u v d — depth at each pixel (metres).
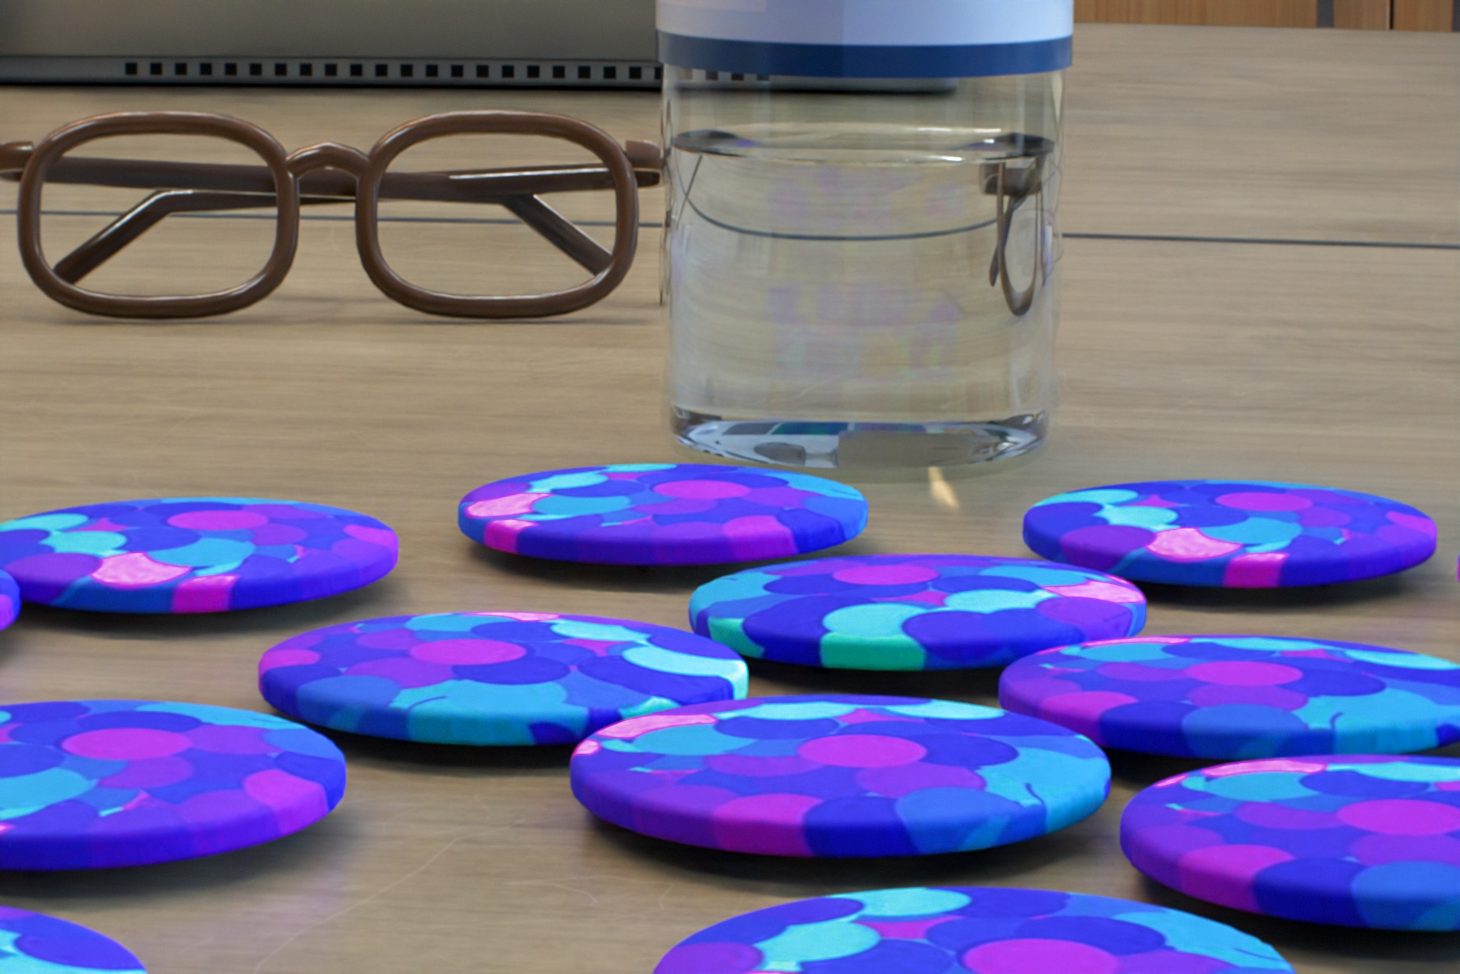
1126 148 1.146
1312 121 1.231
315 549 0.548
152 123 0.808
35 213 0.805
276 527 0.558
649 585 0.567
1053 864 0.430
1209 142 1.165
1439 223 0.984
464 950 0.399
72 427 0.688
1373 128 1.213
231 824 0.419
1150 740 0.458
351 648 0.491
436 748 0.477
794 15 0.623
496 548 0.573
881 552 0.590
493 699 0.469
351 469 0.651
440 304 0.806
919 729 0.450
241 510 0.569
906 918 0.380
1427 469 0.659
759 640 0.508
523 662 0.483
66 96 1.283
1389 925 0.394
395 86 1.318
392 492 0.632
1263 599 0.560
